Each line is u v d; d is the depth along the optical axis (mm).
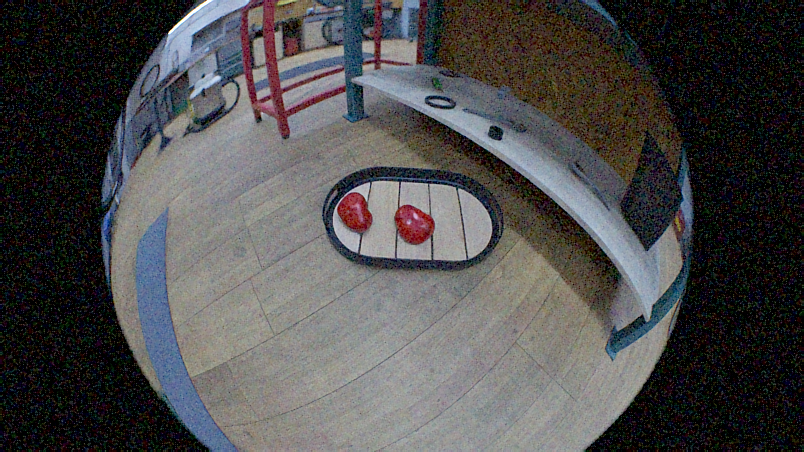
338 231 589
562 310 463
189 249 533
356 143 878
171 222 597
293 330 437
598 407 180
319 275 530
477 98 730
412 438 288
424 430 302
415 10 2559
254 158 833
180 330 345
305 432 272
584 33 302
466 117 606
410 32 3041
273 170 776
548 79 649
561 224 652
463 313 481
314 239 595
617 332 344
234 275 504
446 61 1026
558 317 452
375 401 350
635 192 321
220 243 563
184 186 740
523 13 486
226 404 253
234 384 309
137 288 330
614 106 424
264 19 431
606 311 429
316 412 316
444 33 899
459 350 425
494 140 533
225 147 921
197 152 935
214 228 597
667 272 407
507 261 566
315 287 509
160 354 221
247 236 587
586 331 406
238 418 236
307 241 589
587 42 330
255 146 895
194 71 1642
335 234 583
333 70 1254
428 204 656
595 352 351
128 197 733
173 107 1898
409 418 324
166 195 705
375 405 344
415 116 1045
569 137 637
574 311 455
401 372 396
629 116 368
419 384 378
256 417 263
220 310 432
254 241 578
